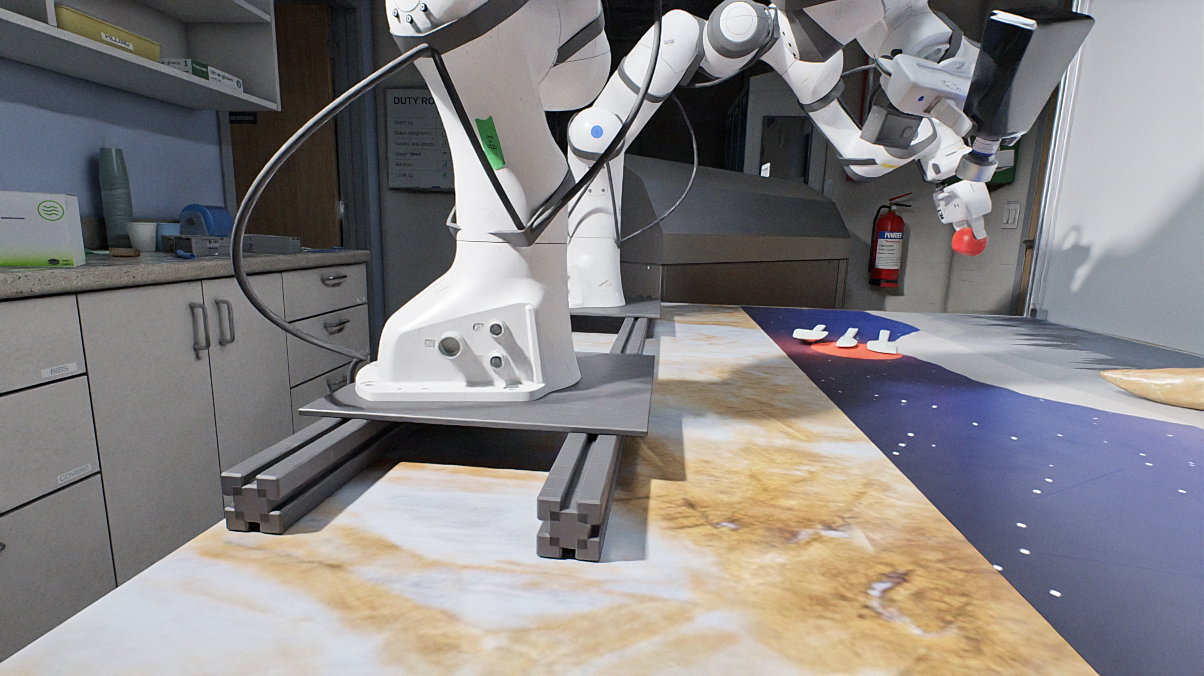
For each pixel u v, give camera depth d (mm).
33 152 1535
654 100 1155
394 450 531
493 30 471
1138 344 1201
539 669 271
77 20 1348
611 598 325
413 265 3591
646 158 2005
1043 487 485
